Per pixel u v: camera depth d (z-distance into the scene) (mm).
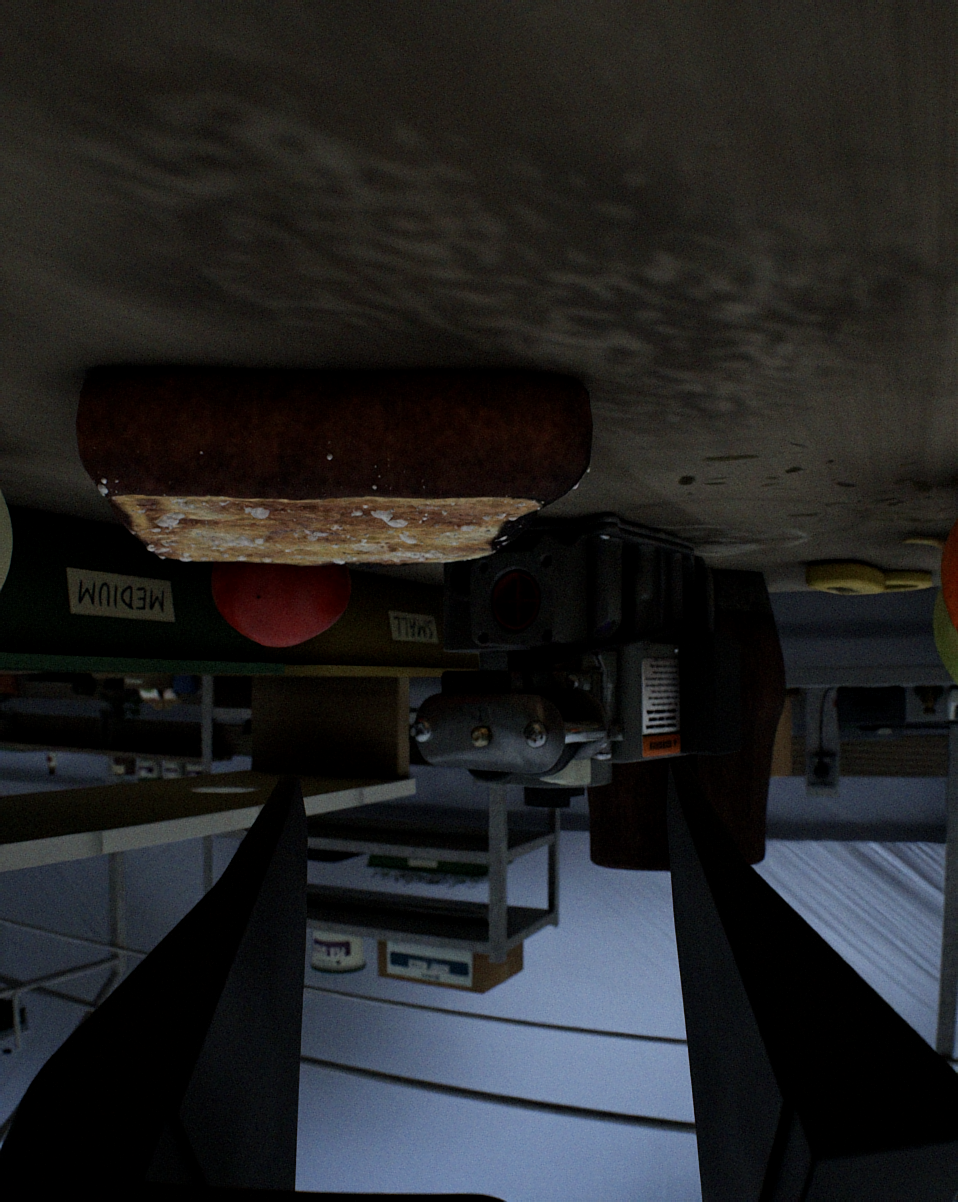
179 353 186
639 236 135
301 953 160
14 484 308
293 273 148
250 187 120
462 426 194
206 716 2935
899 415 226
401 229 133
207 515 223
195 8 83
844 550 472
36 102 97
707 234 133
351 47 90
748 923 127
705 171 115
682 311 163
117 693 3636
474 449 195
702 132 107
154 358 188
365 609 565
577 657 374
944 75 91
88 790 625
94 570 376
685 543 429
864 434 245
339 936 2825
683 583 457
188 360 190
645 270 148
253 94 98
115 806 553
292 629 356
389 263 146
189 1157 108
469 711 343
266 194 123
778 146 109
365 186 121
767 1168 107
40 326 167
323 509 217
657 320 168
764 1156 109
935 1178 96
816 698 2557
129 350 183
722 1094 130
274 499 201
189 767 3382
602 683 387
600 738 348
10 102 96
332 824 2942
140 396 190
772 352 184
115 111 100
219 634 440
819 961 119
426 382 197
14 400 213
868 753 2593
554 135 108
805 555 493
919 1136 94
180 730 3581
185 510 218
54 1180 94
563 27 88
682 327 171
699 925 142
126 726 3697
